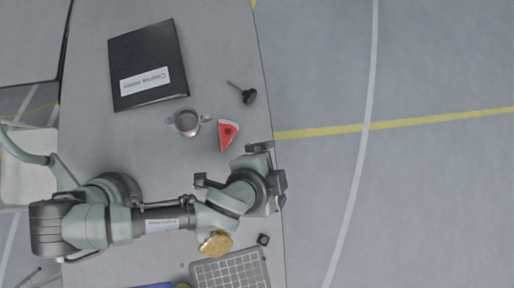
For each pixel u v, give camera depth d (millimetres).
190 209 264
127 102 786
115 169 759
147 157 766
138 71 803
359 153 1475
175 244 702
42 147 1081
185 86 766
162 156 766
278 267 677
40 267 1334
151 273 681
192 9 893
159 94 774
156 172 755
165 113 799
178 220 258
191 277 674
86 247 228
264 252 690
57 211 227
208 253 629
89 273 680
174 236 708
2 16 930
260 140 772
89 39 875
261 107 797
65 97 821
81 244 225
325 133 1513
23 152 505
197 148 770
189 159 763
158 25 830
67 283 670
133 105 780
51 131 1096
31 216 221
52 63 856
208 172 752
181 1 903
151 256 694
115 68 821
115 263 688
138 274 680
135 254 696
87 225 223
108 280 675
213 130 783
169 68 787
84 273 679
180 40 861
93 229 222
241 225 712
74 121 799
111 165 762
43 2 933
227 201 270
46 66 854
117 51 834
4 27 913
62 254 217
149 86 785
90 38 875
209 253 632
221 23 875
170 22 825
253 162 345
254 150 390
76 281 672
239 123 786
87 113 805
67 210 235
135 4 906
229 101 804
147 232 248
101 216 227
